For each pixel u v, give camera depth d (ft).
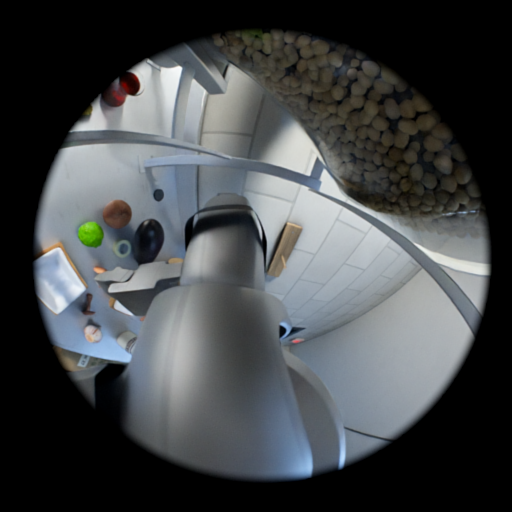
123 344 0.528
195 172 1.078
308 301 2.664
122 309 0.596
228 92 0.502
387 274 1.798
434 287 1.050
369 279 1.956
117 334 0.547
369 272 1.828
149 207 0.884
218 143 0.902
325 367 3.654
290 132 0.783
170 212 1.249
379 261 1.620
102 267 0.469
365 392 1.443
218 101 0.569
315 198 1.207
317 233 1.497
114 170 0.364
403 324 1.603
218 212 0.170
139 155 0.502
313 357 4.772
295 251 1.741
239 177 1.157
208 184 1.224
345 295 2.393
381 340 2.051
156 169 0.767
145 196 0.782
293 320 3.601
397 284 1.977
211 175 1.150
